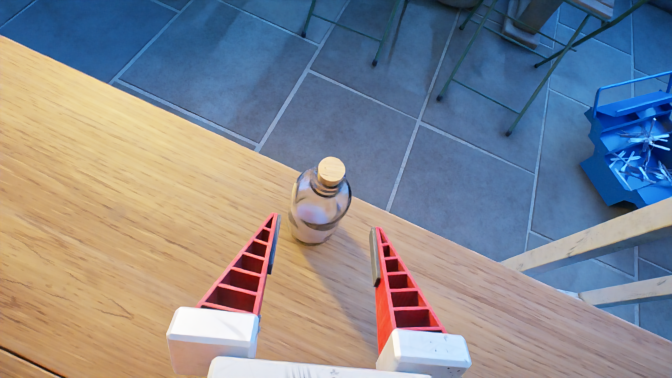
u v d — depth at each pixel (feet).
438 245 1.007
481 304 0.957
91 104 0.994
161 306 0.815
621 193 4.550
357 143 4.447
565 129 5.222
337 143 4.393
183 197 0.931
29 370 0.721
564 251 2.257
